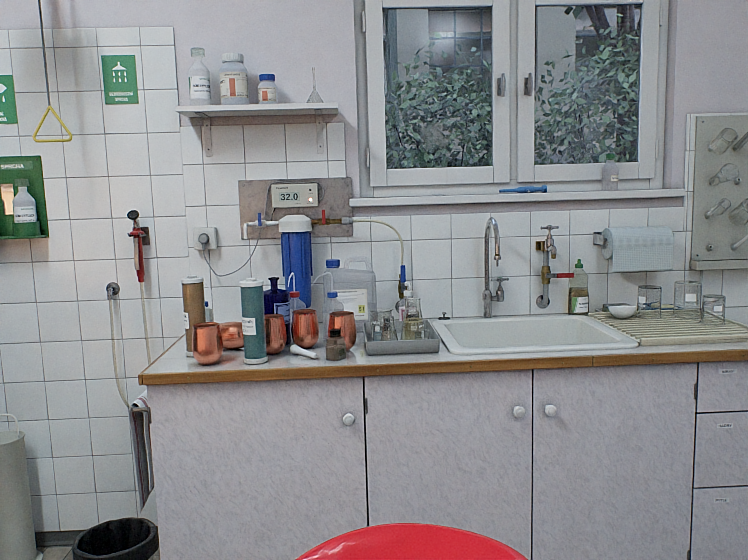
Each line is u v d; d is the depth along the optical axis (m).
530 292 2.506
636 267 2.372
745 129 2.441
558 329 2.394
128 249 2.410
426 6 2.393
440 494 1.942
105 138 2.353
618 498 1.971
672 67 2.440
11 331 2.432
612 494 1.968
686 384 1.930
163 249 2.416
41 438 2.494
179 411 1.869
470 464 1.934
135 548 2.001
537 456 1.940
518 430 1.926
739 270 2.532
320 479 1.918
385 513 1.943
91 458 2.514
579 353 1.914
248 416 1.881
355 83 2.373
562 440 1.937
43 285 2.414
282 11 2.326
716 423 1.952
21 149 2.343
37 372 2.458
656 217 2.487
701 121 2.429
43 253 2.397
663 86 2.491
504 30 2.415
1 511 2.338
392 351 1.957
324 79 2.366
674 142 2.458
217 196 2.398
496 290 2.451
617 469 1.958
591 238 2.486
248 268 2.441
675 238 2.502
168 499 1.905
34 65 2.305
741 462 1.974
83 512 2.543
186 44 2.326
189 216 2.404
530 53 2.431
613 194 2.439
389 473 1.926
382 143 2.452
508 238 2.471
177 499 1.906
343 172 2.408
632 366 1.915
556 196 2.430
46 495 2.529
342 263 2.455
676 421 1.945
